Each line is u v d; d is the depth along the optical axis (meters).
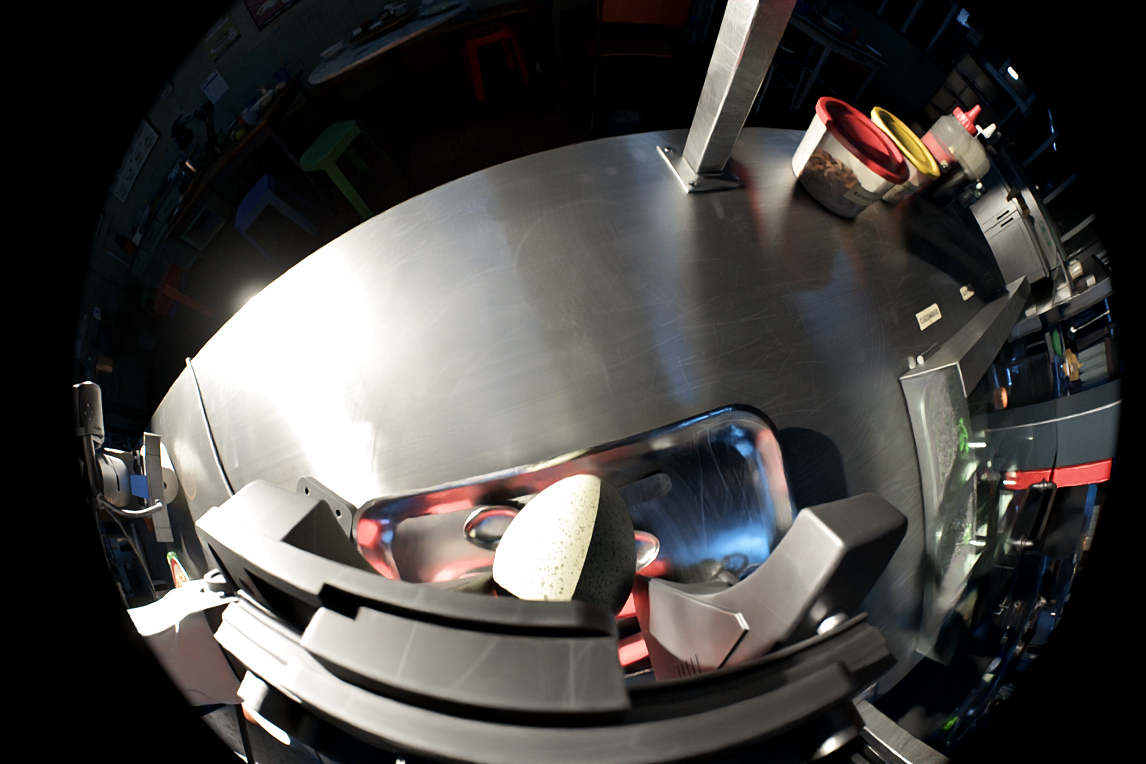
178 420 0.193
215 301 1.186
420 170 1.314
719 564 0.193
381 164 1.336
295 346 0.217
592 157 0.253
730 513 0.200
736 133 0.200
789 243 0.242
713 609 0.058
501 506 0.189
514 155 1.324
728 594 0.056
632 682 0.174
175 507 0.163
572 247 0.234
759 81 0.144
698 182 0.247
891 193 0.257
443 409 0.211
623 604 0.108
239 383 0.209
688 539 0.197
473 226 0.238
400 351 0.218
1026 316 0.587
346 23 0.711
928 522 0.194
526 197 0.243
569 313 0.225
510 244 0.235
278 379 0.211
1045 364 0.715
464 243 0.235
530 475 0.191
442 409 0.211
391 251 0.234
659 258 0.234
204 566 0.153
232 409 0.203
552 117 1.386
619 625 0.184
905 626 0.170
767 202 0.250
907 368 0.224
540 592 0.096
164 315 0.674
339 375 0.213
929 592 0.176
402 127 1.401
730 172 0.251
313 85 1.040
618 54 0.937
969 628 0.760
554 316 0.224
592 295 0.227
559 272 0.230
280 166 1.414
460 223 0.238
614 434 0.210
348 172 1.337
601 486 0.132
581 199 0.243
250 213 0.802
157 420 0.186
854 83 1.559
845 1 0.782
